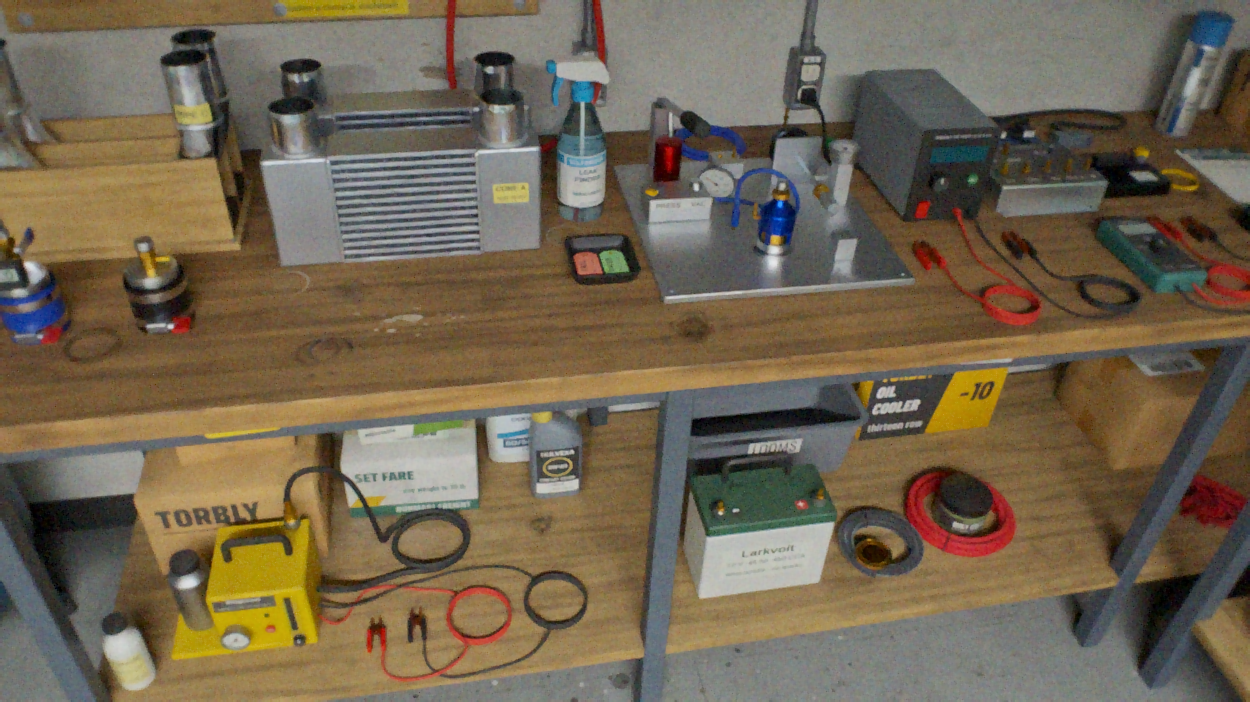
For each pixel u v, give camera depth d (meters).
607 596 1.791
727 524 1.682
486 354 1.256
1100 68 1.913
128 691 1.591
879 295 1.403
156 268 1.235
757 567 1.766
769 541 1.727
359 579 1.797
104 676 1.610
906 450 2.137
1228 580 1.725
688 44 1.721
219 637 1.669
